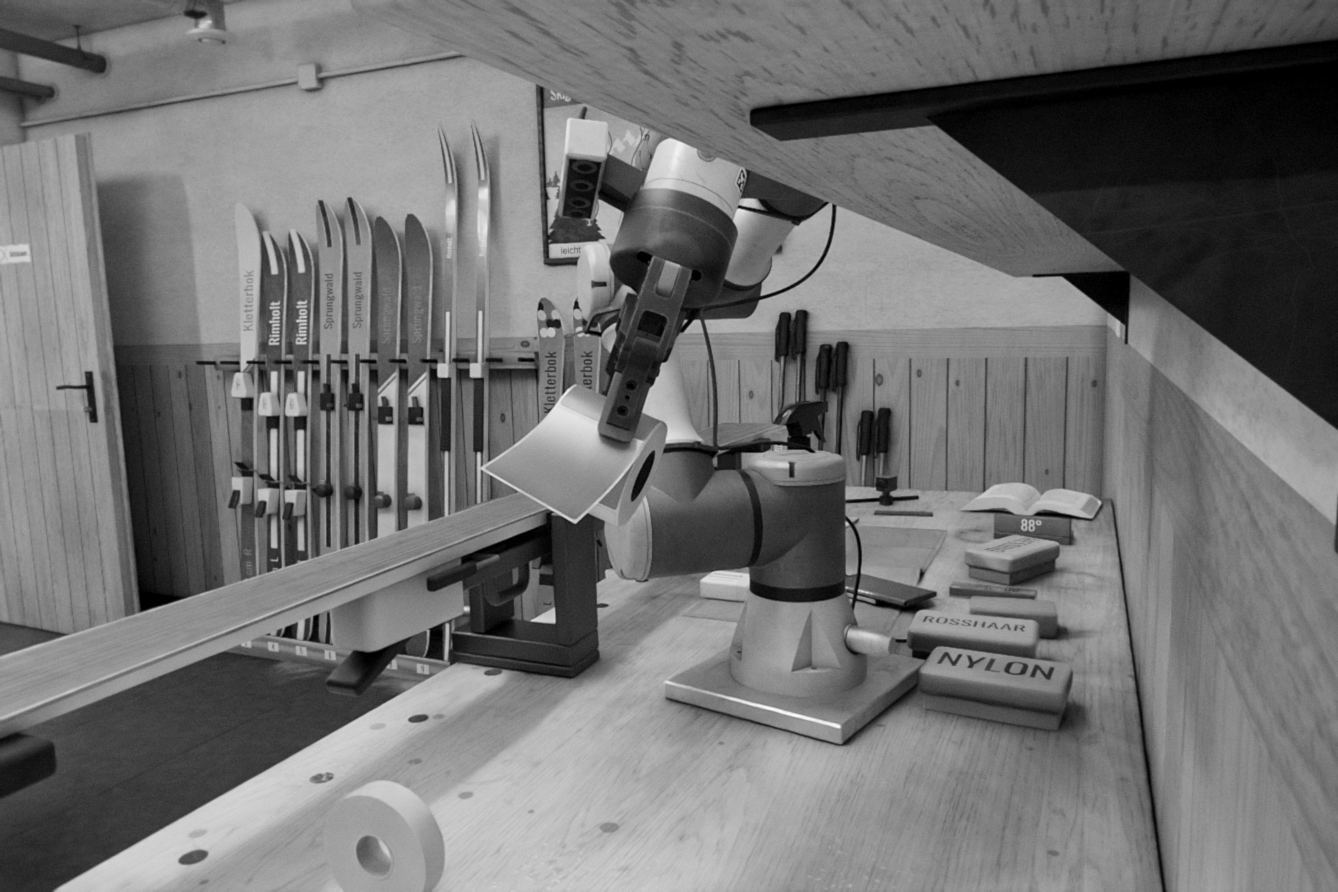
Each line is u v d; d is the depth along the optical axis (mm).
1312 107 189
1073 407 2743
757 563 853
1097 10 156
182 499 4260
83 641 569
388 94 3539
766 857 627
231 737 2970
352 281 3632
